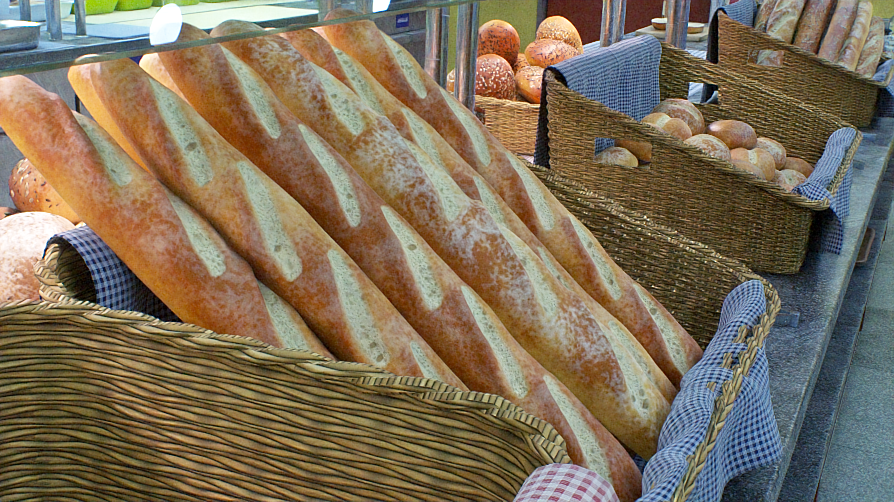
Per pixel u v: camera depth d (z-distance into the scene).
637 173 1.509
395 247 0.785
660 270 1.136
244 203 0.736
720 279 1.113
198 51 0.819
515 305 0.854
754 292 1.047
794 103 1.968
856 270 2.868
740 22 2.578
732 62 2.615
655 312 1.014
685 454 0.755
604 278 1.009
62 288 0.674
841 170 1.627
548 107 1.547
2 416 0.613
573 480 0.439
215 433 0.587
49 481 0.629
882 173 2.136
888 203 3.561
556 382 0.801
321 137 0.826
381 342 0.732
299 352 0.561
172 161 0.744
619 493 0.777
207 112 0.820
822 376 2.196
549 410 0.780
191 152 0.752
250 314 0.714
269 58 0.887
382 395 0.545
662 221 1.519
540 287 0.870
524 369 0.788
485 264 0.859
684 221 1.507
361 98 0.964
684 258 1.124
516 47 2.274
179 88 0.831
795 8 2.860
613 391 0.857
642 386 0.870
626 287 1.009
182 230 0.719
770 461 0.896
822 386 2.150
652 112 1.836
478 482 0.525
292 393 0.564
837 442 2.942
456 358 0.787
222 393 0.583
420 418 0.538
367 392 0.544
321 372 0.551
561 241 1.008
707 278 1.115
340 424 0.556
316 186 0.795
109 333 0.610
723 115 2.018
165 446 0.599
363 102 0.902
